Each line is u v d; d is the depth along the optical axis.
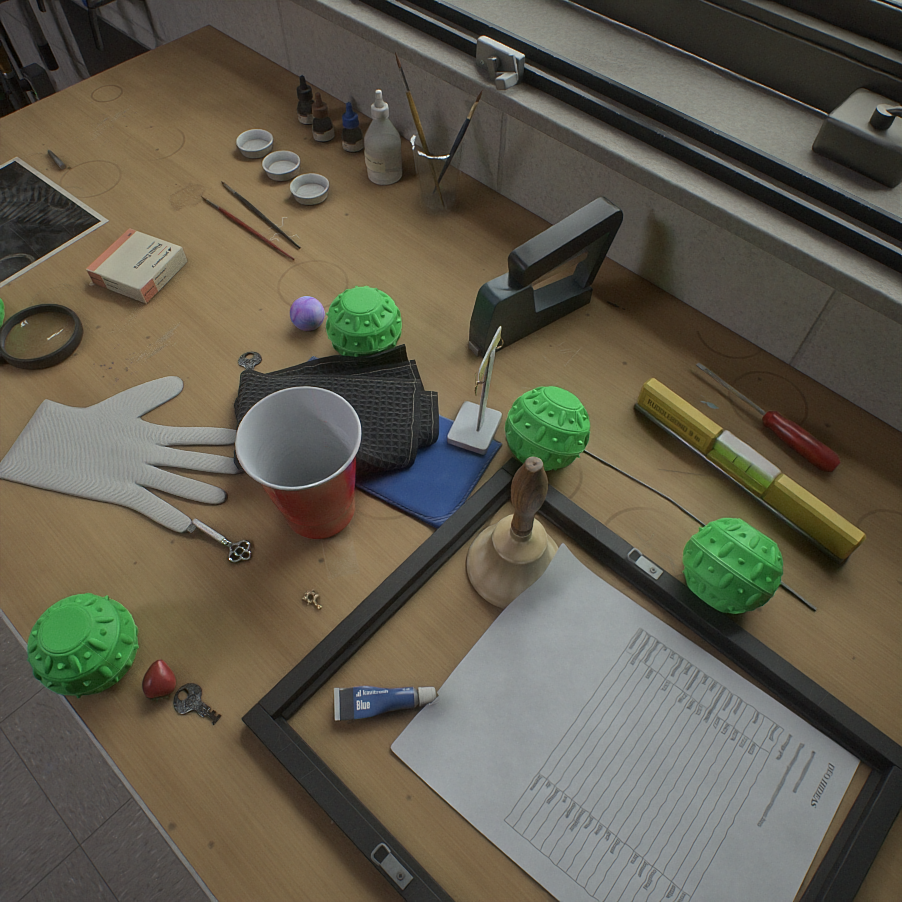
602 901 0.476
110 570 0.607
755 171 0.686
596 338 0.753
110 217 0.857
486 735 0.535
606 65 0.788
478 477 0.656
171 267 0.790
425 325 0.762
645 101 0.724
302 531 0.605
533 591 0.582
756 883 0.482
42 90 1.797
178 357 0.736
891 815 0.491
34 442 0.673
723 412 0.701
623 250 0.801
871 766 0.521
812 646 0.574
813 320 0.684
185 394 0.710
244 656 0.567
